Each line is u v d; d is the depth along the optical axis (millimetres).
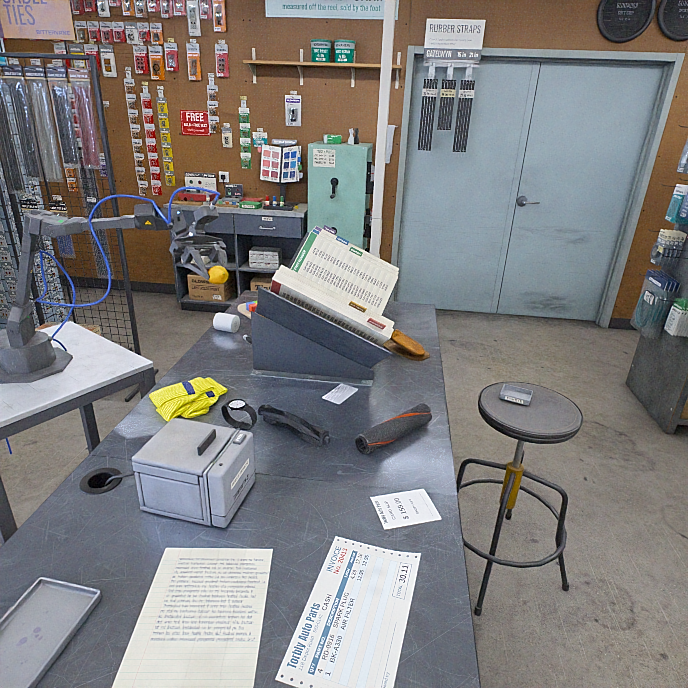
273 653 641
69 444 2620
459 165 4095
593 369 3645
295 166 3990
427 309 1802
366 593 724
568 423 1626
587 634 1757
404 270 4517
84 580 729
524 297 4487
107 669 615
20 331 1339
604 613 1834
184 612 688
